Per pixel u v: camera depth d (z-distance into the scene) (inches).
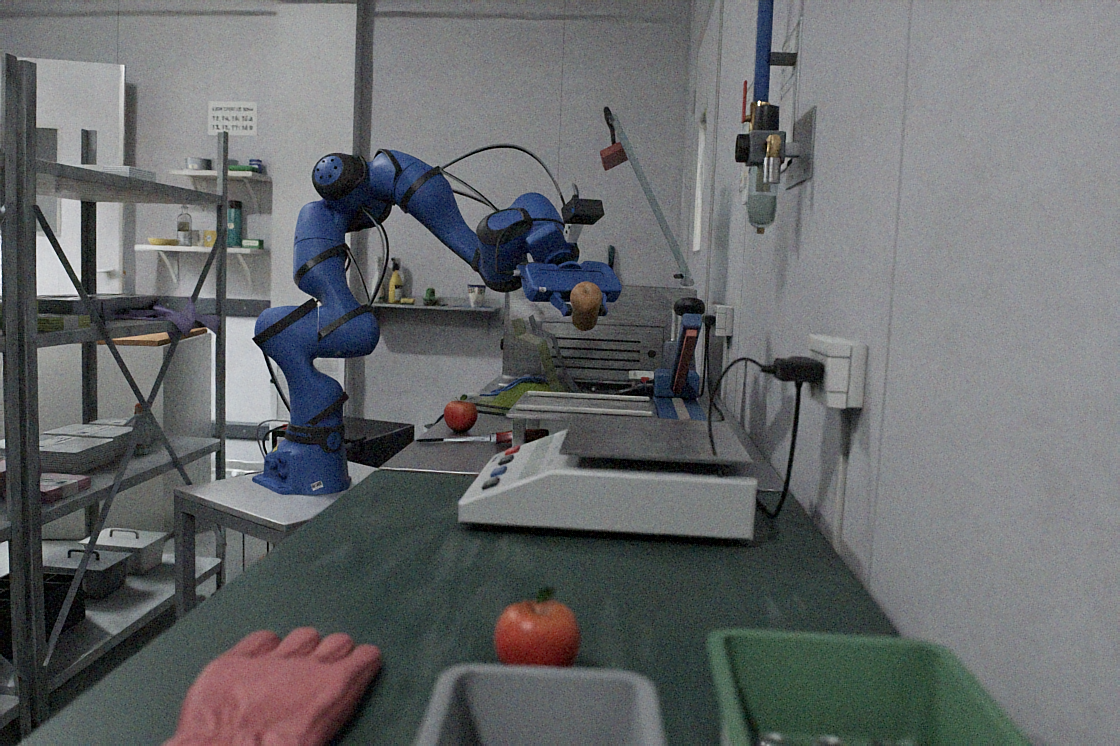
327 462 73.61
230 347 181.70
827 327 44.88
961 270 27.01
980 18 26.14
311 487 72.97
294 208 173.05
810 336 41.38
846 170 42.29
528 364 93.21
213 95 177.00
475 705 20.60
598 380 92.86
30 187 73.28
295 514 66.96
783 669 22.33
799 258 53.08
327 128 171.11
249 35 175.35
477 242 75.16
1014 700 21.79
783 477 54.81
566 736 20.58
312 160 171.90
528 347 93.04
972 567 25.00
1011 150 23.68
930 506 28.72
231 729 20.43
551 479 39.15
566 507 39.22
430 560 35.71
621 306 91.96
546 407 57.82
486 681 20.61
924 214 30.69
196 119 177.71
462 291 177.24
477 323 177.63
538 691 20.59
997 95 24.73
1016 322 22.96
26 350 74.08
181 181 179.13
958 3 28.02
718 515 38.78
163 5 175.98
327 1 168.78
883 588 33.26
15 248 71.85
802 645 22.29
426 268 177.30
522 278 66.80
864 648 22.19
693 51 161.89
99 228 172.93
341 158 73.70
